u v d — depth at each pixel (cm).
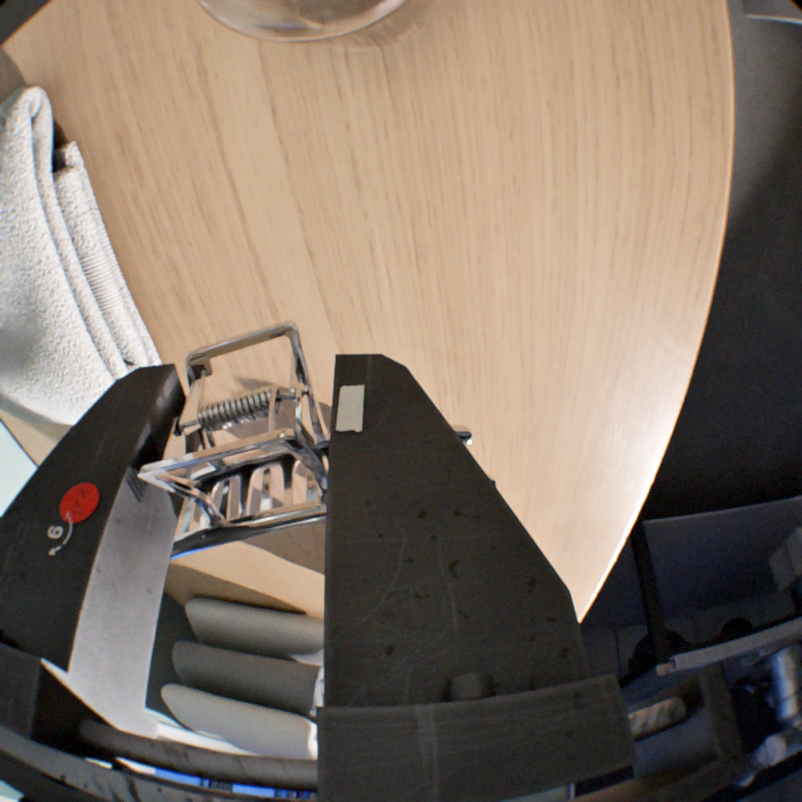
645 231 17.4
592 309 20.7
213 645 55.0
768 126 64.5
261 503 10.3
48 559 5.4
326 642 5.0
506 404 25.7
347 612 5.4
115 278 20.0
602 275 19.4
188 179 17.4
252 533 9.3
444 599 5.5
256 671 46.1
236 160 16.9
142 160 16.6
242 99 14.8
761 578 183.1
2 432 33.9
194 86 14.2
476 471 7.2
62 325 18.0
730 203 83.2
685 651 100.1
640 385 23.7
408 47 13.2
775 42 45.8
